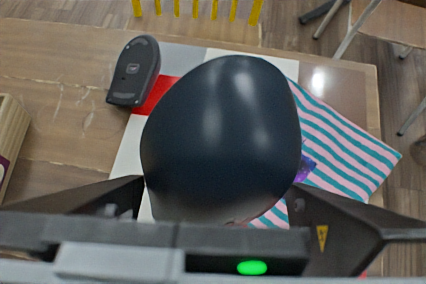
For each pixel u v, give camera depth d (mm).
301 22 1578
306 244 66
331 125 485
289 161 133
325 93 521
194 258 66
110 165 458
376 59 1523
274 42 1540
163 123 130
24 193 436
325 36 1572
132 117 490
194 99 122
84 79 519
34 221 72
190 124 124
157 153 136
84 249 63
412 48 1566
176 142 128
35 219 73
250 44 949
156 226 68
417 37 994
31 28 564
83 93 508
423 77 1489
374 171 456
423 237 72
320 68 543
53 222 67
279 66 541
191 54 546
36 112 491
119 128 483
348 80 535
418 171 1278
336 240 99
